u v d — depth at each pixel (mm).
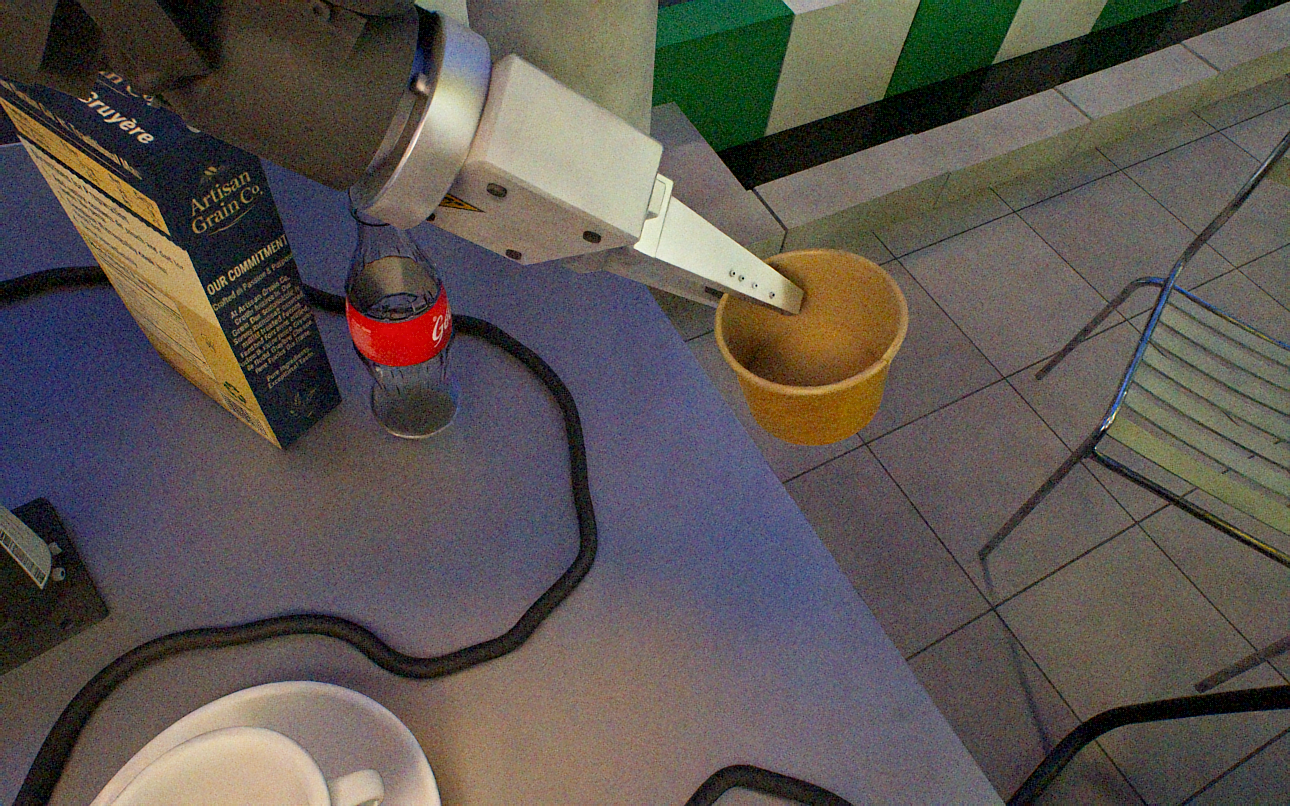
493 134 250
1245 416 1443
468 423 529
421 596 466
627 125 277
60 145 375
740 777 424
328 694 412
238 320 419
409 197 260
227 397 491
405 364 453
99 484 483
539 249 316
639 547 495
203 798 357
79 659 432
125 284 456
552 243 305
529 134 257
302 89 234
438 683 442
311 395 497
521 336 571
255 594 457
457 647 453
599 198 272
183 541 469
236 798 370
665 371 568
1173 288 1612
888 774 441
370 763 407
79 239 575
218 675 433
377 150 250
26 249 566
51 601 436
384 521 488
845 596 492
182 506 480
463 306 580
